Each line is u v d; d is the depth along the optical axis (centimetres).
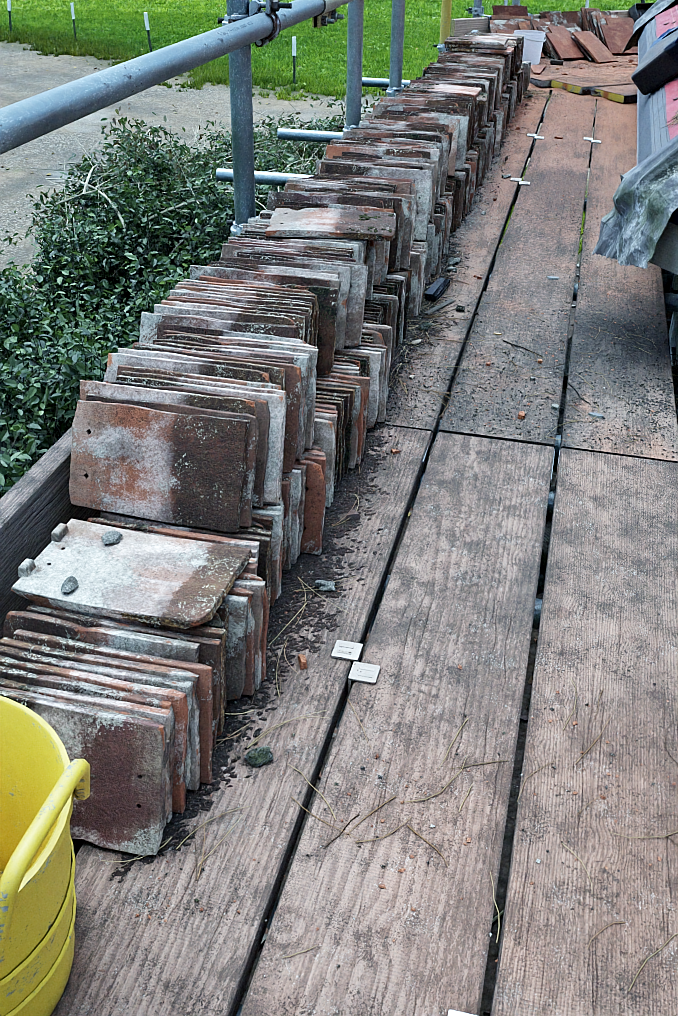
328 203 213.4
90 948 98.5
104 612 118.3
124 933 100.0
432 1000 94.4
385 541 159.7
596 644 139.0
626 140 406.1
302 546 155.6
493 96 357.4
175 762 110.7
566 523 164.6
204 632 117.0
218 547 128.4
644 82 294.8
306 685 131.4
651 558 156.6
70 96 127.9
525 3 3171.8
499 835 111.1
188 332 156.3
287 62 2052.2
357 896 104.2
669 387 208.4
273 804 114.5
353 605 145.8
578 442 188.0
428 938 100.1
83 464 136.7
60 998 93.9
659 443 188.2
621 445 187.3
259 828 111.6
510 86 421.9
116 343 482.7
